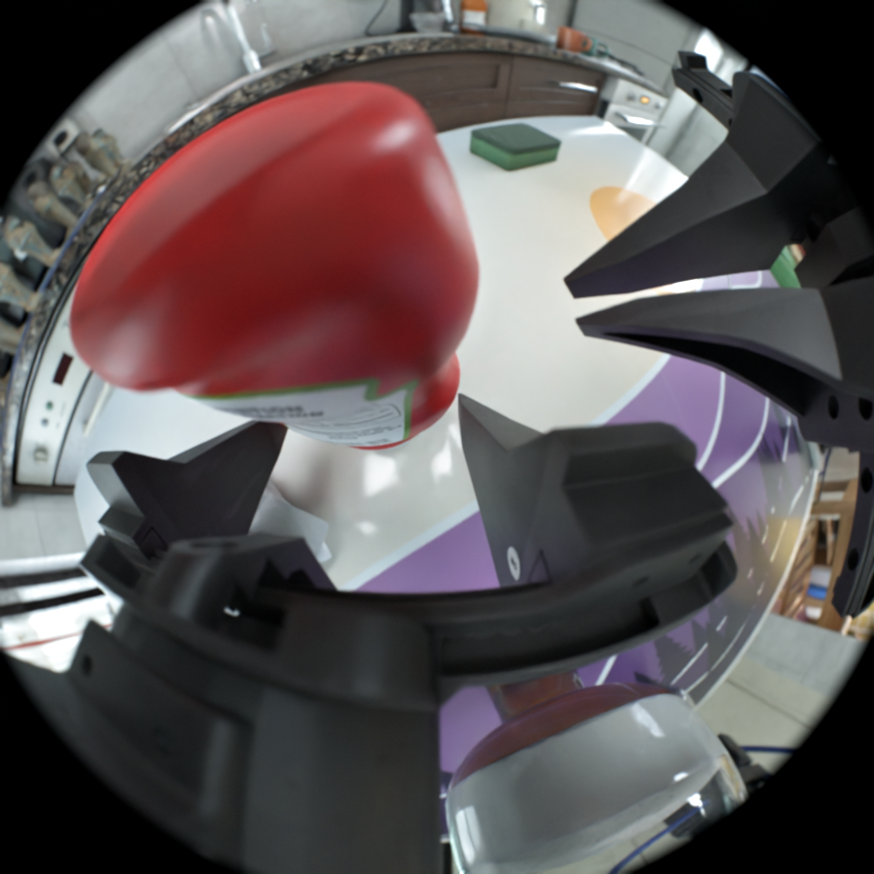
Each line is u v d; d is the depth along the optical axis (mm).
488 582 148
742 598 126
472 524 154
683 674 119
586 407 163
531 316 173
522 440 63
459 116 319
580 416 162
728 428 155
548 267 180
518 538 55
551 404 163
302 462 163
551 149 185
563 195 196
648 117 367
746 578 130
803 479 136
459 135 220
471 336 172
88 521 158
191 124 89
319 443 164
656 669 125
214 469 72
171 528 52
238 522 81
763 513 139
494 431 69
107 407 179
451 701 134
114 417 176
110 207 88
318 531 131
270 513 129
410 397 68
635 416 160
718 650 118
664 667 124
